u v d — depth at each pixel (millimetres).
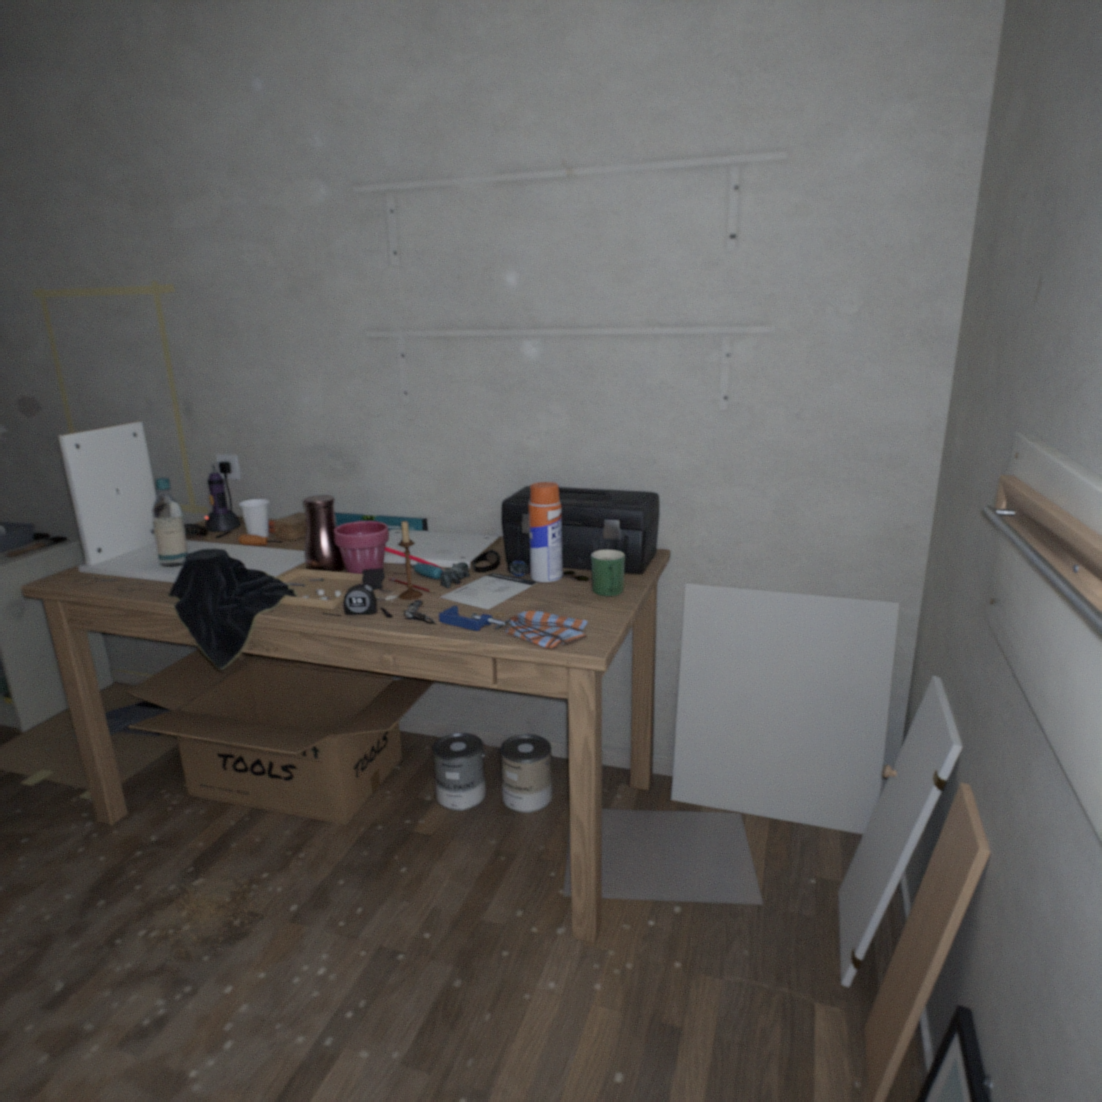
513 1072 1515
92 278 2602
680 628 2299
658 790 2380
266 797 2315
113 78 2351
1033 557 839
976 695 1370
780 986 1691
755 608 2192
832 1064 1516
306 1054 1561
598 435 2200
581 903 1789
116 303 2602
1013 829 1091
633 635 2234
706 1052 1546
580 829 1725
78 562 2954
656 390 2109
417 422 2373
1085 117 1041
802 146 1825
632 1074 1505
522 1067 1524
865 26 1717
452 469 2383
